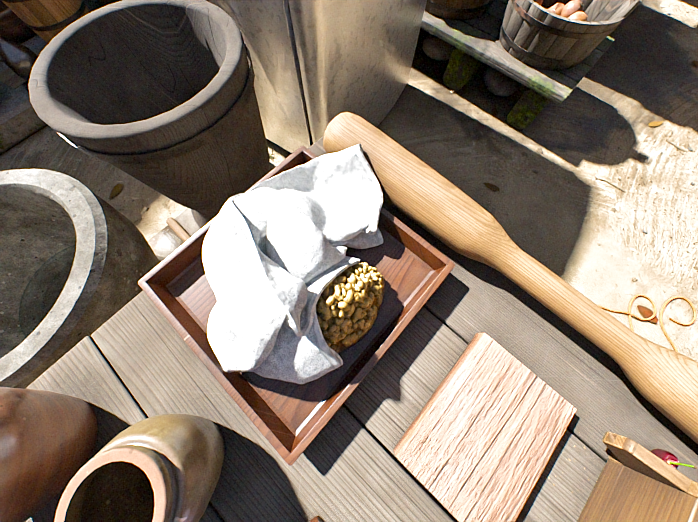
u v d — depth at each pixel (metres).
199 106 0.396
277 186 0.383
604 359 0.348
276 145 1.214
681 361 0.283
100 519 0.236
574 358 0.349
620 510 0.265
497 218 1.088
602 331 0.305
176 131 0.400
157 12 0.498
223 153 0.498
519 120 1.207
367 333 0.351
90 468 0.209
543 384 0.316
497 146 1.214
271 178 0.372
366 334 0.351
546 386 0.316
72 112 0.430
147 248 0.595
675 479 0.240
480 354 0.328
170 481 0.212
